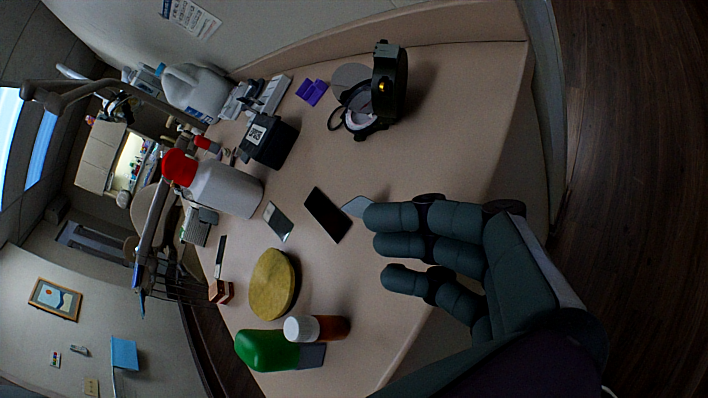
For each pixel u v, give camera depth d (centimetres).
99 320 138.3
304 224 28.0
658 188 51.0
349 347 18.8
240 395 147.5
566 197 75.9
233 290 33.2
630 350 40.6
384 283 11.8
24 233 137.5
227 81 73.3
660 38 51.9
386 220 10.6
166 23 49.0
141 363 133.6
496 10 16.5
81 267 202.0
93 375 87.4
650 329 38.2
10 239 100.9
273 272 26.2
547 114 27.2
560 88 32.6
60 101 38.5
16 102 75.9
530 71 19.1
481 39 20.7
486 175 17.1
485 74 19.8
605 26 75.8
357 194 24.5
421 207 10.1
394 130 24.4
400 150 23.1
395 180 22.2
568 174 78.6
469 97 20.2
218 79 70.6
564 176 60.3
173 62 89.5
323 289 22.9
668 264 41.2
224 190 32.3
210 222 44.0
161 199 119.8
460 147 19.2
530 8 17.0
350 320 19.8
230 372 164.7
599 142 72.4
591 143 74.7
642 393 28.4
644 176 56.3
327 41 33.6
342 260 22.7
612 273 56.5
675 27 43.2
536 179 31.4
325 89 35.8
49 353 67.1
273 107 44.8
